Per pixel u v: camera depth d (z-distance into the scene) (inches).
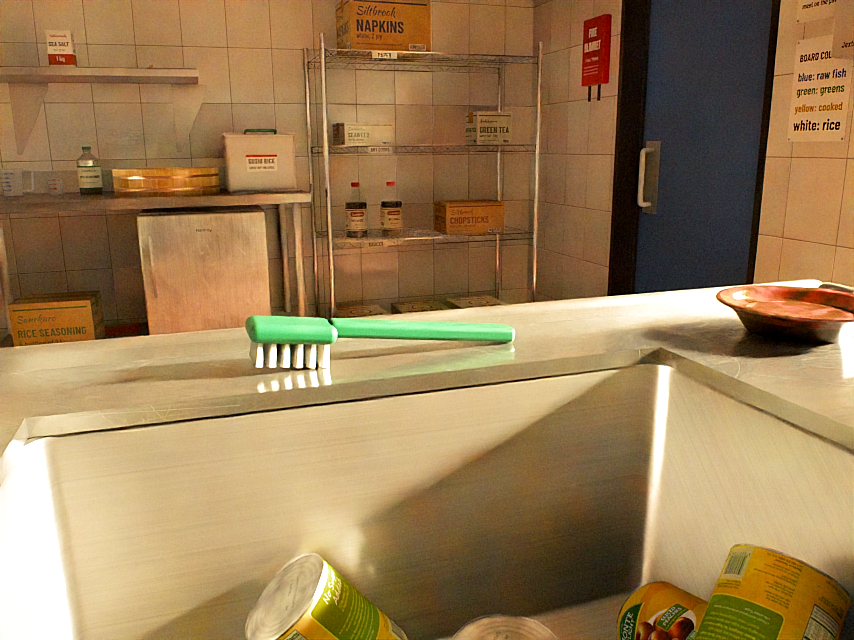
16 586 15.79
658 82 114.11
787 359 22.35
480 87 143.45
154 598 20.15
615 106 118.49
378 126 121.61
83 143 122.54
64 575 19.05
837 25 71.60
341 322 22.15
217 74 127.00
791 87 83.11
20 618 15.84
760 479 19.92
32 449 17.84
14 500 16.30
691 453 22.80
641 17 114.30
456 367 21.87
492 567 23.78
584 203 130.85
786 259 86.24
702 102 104.64
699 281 108.86
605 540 25.12
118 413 18.64
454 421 21.99
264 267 113.75
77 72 108.11
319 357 22.18
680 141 110.24
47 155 121.14
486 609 24.11
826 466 17.66
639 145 119.43
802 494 18.48
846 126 76.44
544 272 148.67
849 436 16.93
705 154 105.05
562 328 26.47
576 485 24.12
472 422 22.21
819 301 27.00
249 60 128.19
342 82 134.43
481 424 22.33
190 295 111.00
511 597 24.34
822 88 78.79
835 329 23.46
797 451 18.54
